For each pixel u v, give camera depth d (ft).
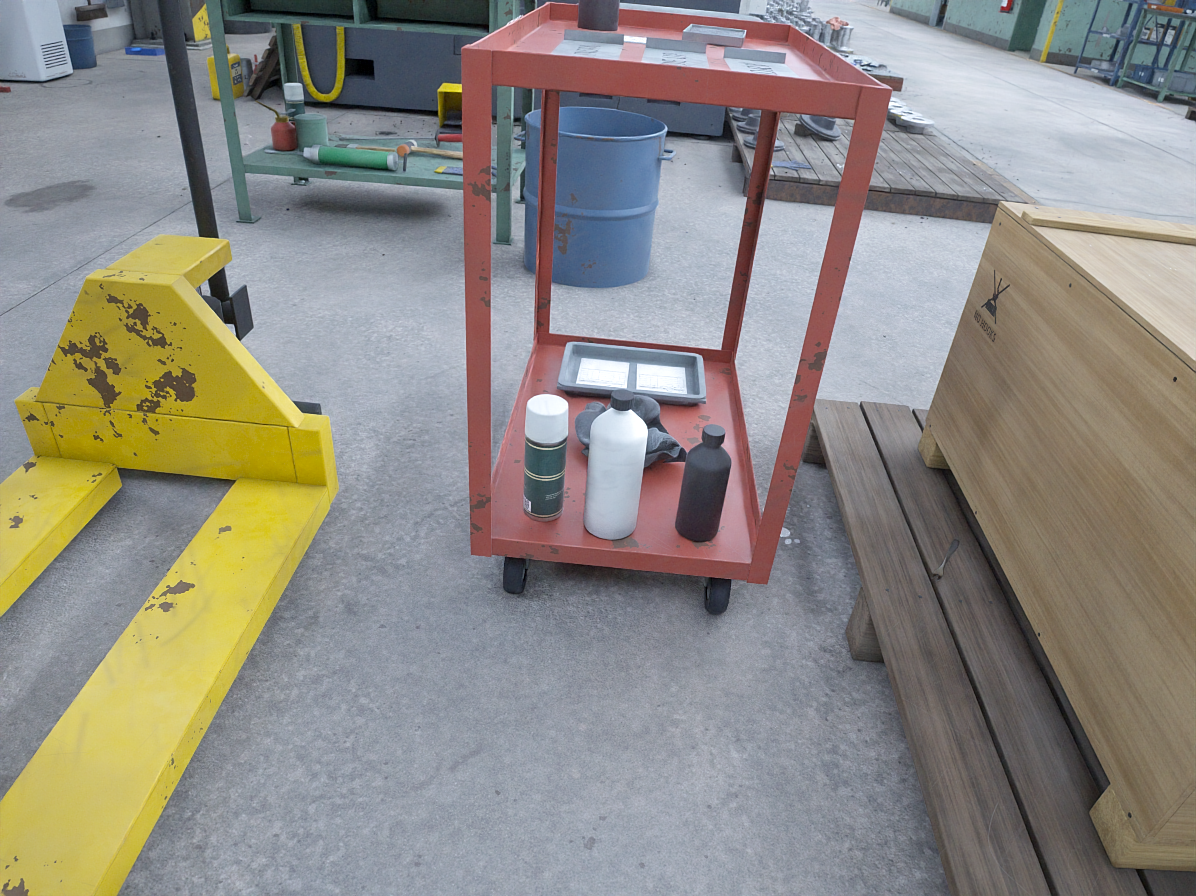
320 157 8.549
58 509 4.118
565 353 5.532
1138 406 2.879
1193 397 2.589
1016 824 2.861
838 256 2.950
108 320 3.972
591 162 7.211
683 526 4.066
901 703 3.333
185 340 4.009
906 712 3.275
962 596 3.899
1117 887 2.668
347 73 14.035
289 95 9.106
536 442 3.856
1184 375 2.643
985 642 3.642
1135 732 2.701
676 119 13.880
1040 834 2.830
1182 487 2.603
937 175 11.790
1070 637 3.165
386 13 7.964
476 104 2.735
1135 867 2.715
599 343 5.802
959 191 11.069
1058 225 3.810
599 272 7.834
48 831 2.681
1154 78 27.021
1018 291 3.888
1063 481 3.337
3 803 2.747
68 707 3.117
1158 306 3.011
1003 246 4.089
